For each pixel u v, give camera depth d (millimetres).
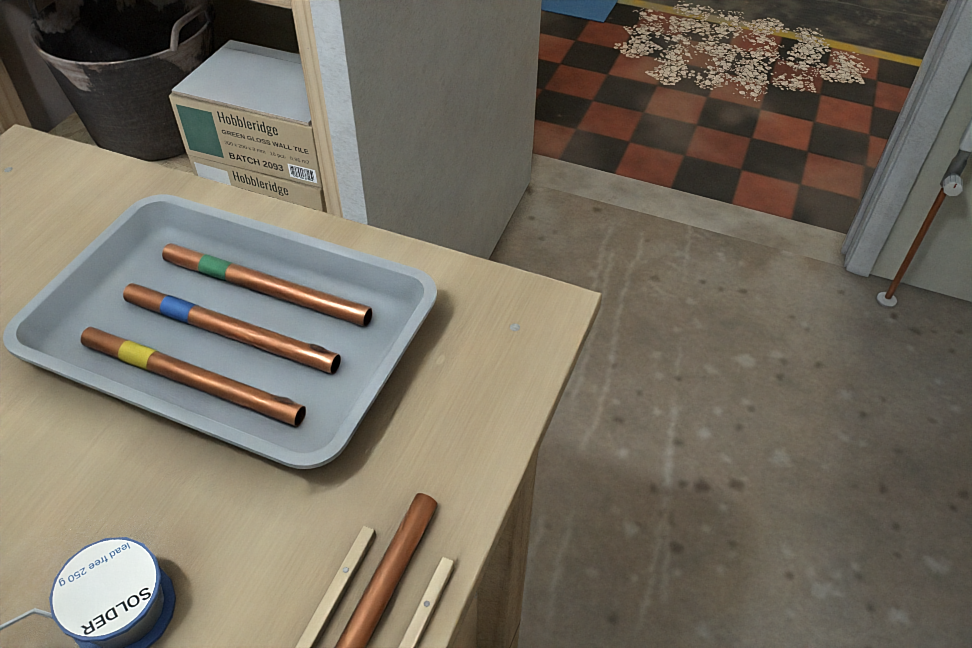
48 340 586
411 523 483
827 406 1612
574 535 1427
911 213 1715
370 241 668
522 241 1932
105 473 521
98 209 696
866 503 1467
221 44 2157
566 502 1470
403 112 1174
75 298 606
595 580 1371
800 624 1318
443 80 1292
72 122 1955
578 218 1987
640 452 1541
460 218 1582
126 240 642
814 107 2317
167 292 624
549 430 1574
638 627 1316
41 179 724
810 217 1995
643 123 2256
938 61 1477
